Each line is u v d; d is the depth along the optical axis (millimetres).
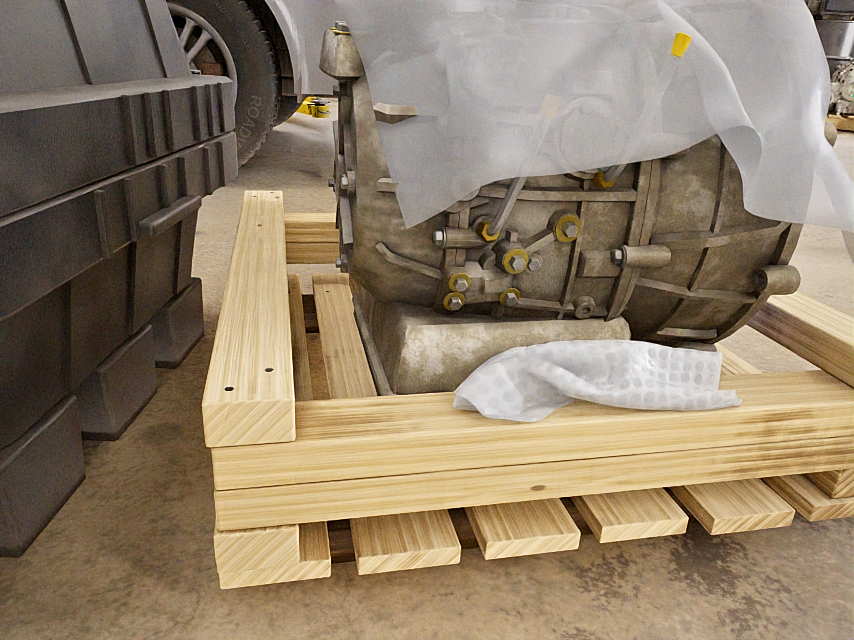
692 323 704
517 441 527
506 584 594
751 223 615
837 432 599
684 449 569
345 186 621
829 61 5863
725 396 585
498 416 533
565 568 616
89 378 731
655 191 594
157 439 781
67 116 526
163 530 637
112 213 609
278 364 517
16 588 562
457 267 604
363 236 626
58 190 519
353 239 656
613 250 611
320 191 2176
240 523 501
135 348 805
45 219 503
